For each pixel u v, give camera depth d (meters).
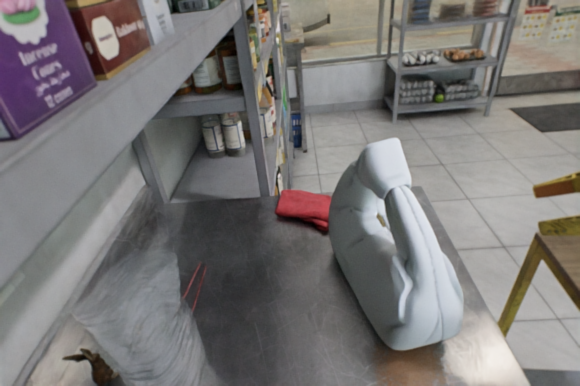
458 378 0.481
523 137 2.764
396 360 0.510
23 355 0.503
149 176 0.897
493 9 2.733
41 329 0.538
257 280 0.665
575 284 0.709
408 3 2.774
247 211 0.850
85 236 0.656
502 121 3.031
